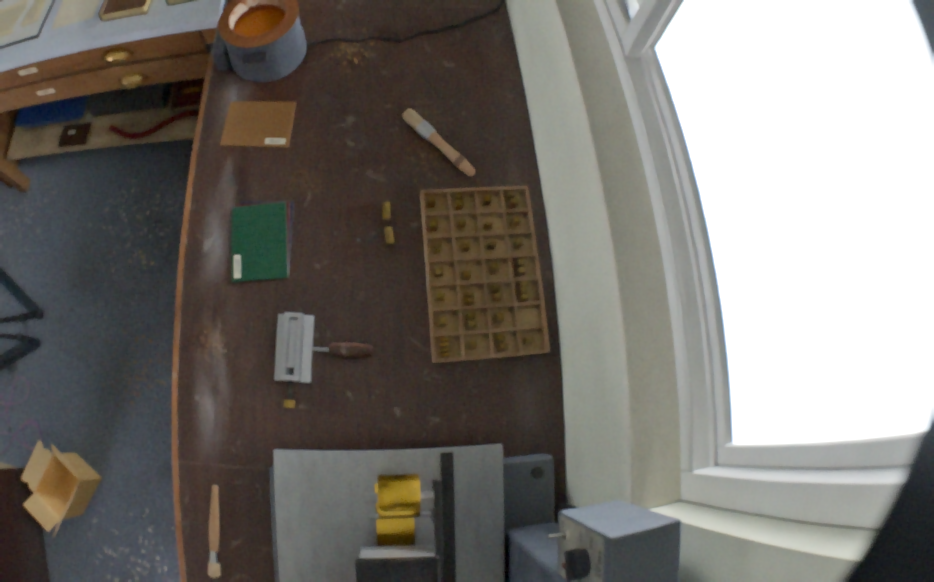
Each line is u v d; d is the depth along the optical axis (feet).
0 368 5.163
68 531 4.634
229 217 2.920
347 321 2.730
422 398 2.598
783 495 0.972
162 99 5.642
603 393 2.068
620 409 1.880
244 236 2.851
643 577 1.039
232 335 2.695
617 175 1.980
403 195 2.969
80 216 6.012
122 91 5.822
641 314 1.790
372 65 3.275
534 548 1.788
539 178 3.015
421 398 2.598
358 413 2.570
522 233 2.840
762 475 1.131
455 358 2.600
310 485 2.144
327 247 2.864
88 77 4.007
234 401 2.577
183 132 5.666
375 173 3.014
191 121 5.715
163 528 4.765
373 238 2.883
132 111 5.778
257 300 2.762
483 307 2.701
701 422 1.578
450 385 2.620
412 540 1.939
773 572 0.771
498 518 2.091
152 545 4.680
